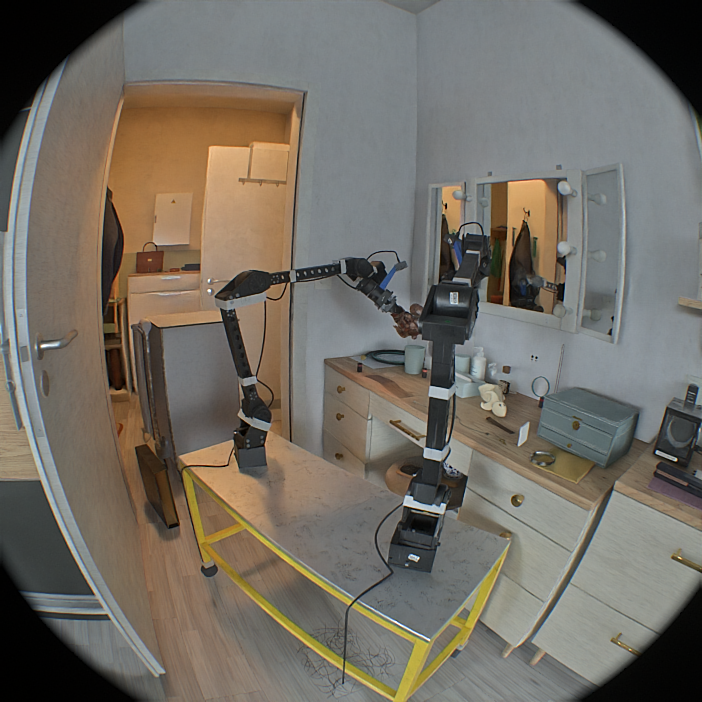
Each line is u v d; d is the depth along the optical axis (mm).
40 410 476
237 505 890
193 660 786
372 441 1467
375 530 837
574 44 811
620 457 804
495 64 1169
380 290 1299
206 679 720
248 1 1076
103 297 1405
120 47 666
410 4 1379
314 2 1223
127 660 681
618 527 598
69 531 524
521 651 863
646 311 872
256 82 1248
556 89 967
